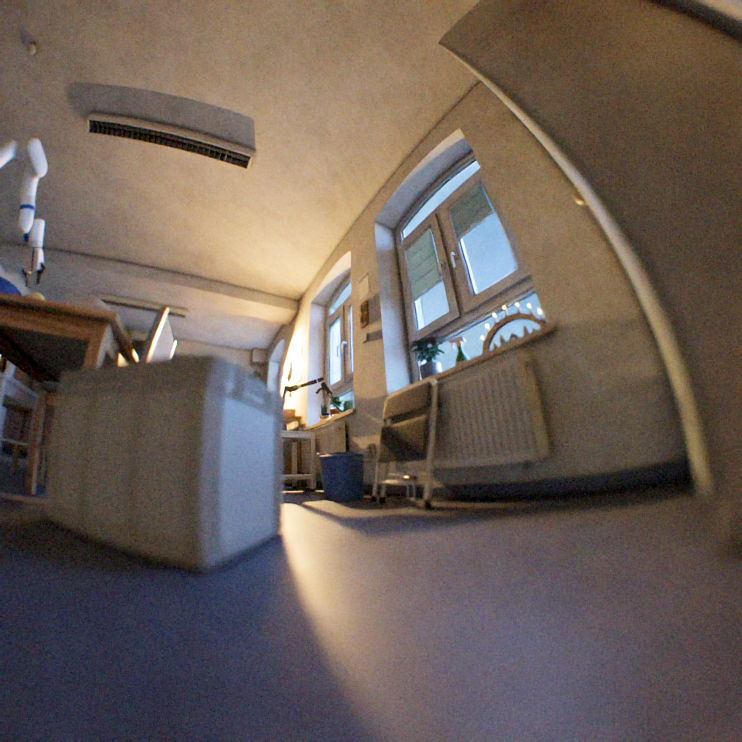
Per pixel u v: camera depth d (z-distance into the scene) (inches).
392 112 66.37
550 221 39.78
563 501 29.33
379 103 63.36
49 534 11.56
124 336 36.35
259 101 57.34
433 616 10.05
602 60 11.58
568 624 7.08
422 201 87.05
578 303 35.37
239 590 12.49
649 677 2.79
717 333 8.44
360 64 51.49
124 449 17.71
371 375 79.55
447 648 7.46
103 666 3.22
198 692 4.06
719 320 8.35
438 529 26.86
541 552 15.49
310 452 88.15
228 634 7.87
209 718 3.14
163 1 19.54
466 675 5.74
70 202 63.26
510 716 3.55
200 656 5.93
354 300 96.40
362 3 34.84
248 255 119.32
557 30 14.28
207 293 129.62
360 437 79.66
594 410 31.82
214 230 101.42
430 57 49.92
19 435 34.00
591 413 32.09
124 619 6.44
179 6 23.09
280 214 100.26
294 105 60.83
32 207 20.82
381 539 24.87
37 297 26.93
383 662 6.93
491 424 40.00
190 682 4.39
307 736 3.31
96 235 83.67
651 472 23.94
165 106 49.14
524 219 44.13
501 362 40.07
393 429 52.61
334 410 102.53
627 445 27.41
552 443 36.00
